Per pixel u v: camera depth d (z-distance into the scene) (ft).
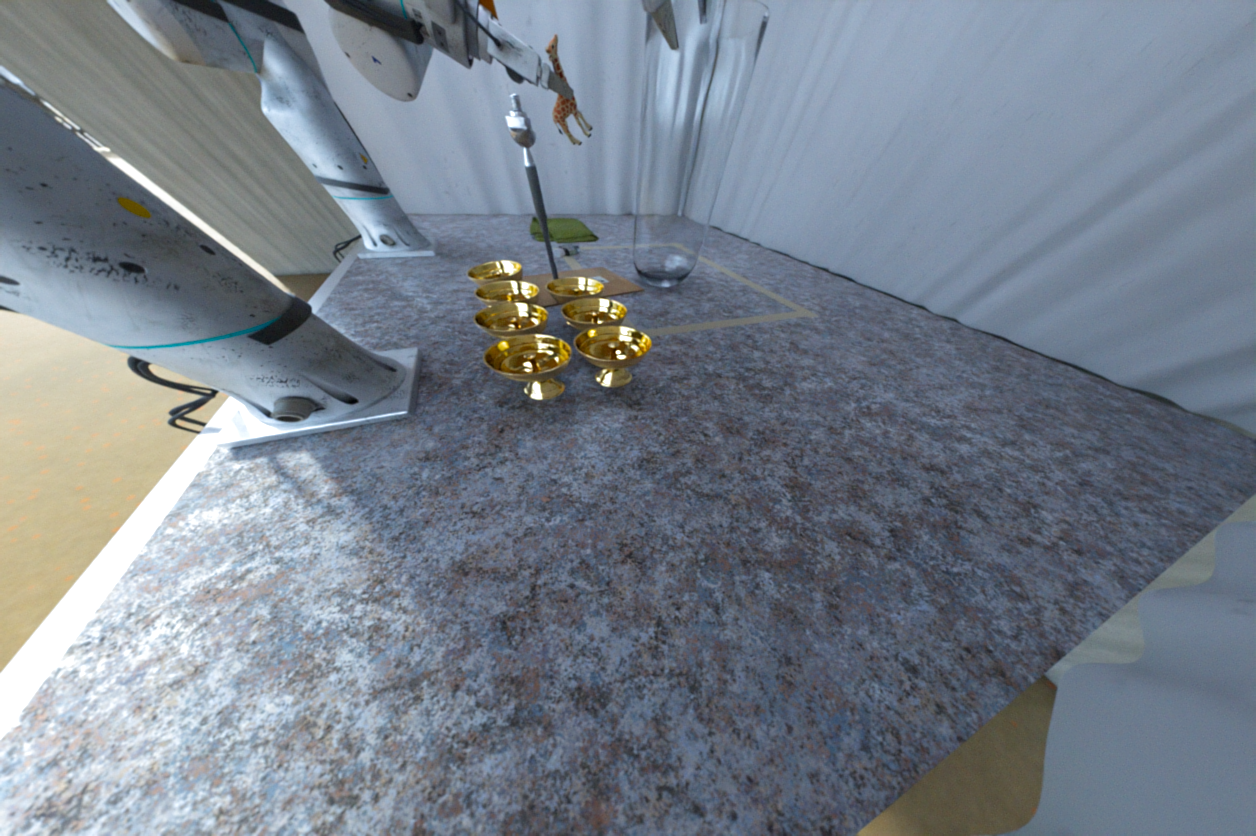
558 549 0.718
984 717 0.542
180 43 1.209
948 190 1.752
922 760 0.499
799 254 2.773
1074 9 1.251
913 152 1.859
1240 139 1.051
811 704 0.541
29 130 0.417
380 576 0.653
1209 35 1.040
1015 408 1.252
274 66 1.381
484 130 2.850
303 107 1.495
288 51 1.368
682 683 0.552
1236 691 0.501
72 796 0.425
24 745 0.456
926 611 0.665
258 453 0.869
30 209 0.427
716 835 0.433
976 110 1.577
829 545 0.764
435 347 1.337
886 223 2.119
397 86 1.361
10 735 0.462
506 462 0.897
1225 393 1.241
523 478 0.859
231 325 0.653
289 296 0.780
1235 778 0.396
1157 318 1.315
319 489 0.797
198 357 0.660
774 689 0.554
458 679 0.539
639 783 0.463
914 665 0.592
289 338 0.752
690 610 0.640
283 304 0.739
